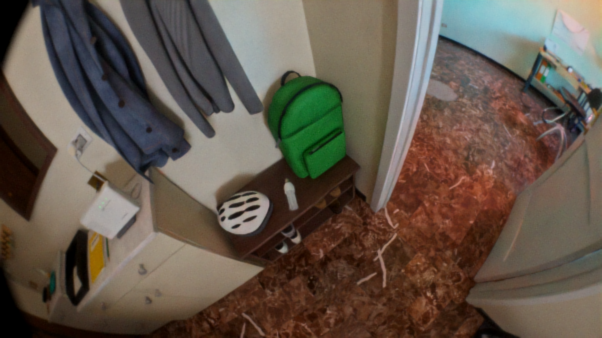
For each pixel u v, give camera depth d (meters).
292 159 0.769
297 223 1.006
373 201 1.147
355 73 0.606
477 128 1.508
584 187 0.278
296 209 0.839
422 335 0.740
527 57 1.613
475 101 1.730
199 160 0.693
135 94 0.293
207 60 0.359
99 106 0.218
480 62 2.290
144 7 0.186
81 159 0.293
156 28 0.262
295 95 0.589
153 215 0.396
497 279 0.640
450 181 1.266
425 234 1.094
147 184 0.453
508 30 1.631
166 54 0.299
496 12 1.594
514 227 0.806
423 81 0.460
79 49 0.108
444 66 2.200
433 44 0.371
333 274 1.051
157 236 0.390
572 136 1.191
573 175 0.396
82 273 0.237
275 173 0.962
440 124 1.588
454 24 2.456
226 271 0.768
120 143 0.292
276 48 0.614
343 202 1.247
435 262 0.981
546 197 0.607
